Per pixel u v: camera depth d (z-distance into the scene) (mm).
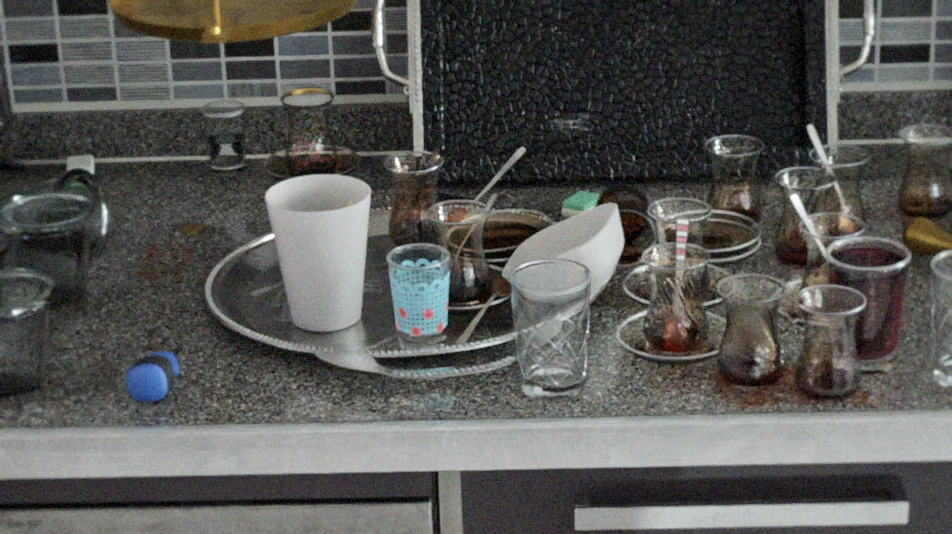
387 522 1769
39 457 1712
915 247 1964
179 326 1889
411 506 1762
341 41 2248
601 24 2171
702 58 2169
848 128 2254
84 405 1753
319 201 1887
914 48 2238
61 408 1749
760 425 1687
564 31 2172
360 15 2237
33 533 1780
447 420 1706
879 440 1690
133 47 2255
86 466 1714
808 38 2140
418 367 1797
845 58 2244
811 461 1699
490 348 1827
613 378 1766
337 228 1812
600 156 2150
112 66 2264
